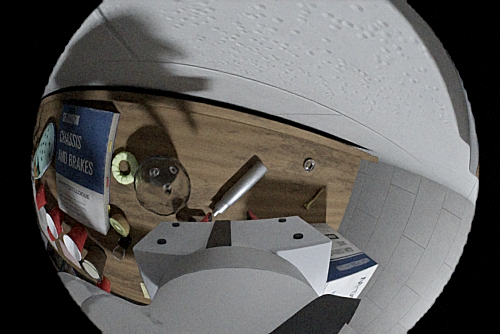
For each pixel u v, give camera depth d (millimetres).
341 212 565
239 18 58
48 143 207
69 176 272
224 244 91
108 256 380
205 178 423
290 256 100
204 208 436
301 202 508
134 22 52
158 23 60
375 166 978
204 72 157
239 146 429
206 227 140
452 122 51
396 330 318
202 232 128
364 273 316
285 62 99
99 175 307
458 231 281
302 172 488
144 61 127
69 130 252
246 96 245
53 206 274
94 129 283
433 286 289
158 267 91
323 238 107
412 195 690
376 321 555
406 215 701
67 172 268
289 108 257
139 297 434
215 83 198
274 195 480
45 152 199
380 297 649
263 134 438
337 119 227
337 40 56
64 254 295
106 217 341
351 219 1084
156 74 180
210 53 105
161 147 380
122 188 368
